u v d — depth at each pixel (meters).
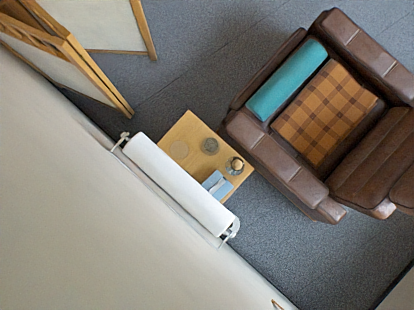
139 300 0.552
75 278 0.452
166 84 3.349
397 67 2.740
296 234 3.299
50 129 1.228
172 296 0.696
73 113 2.458
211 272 1.284
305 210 3.112
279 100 2.810
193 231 1.977
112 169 1.578
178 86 3.349
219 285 1.187
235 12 3.376
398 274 3.286
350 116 2.830
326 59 2.890
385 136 2.672
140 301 0.552
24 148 0.778
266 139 2.721
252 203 3.309
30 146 0.831
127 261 0.667
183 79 3.351
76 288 0.433
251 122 2.723
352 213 3.307
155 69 3.355
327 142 2.807
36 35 1.662
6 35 2.053
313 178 2.705
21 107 1.159
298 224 3.302
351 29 2.753
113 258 0.622
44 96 1.960
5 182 0.540
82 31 2.807
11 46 2.355
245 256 3.291
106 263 0.577
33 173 0.680
